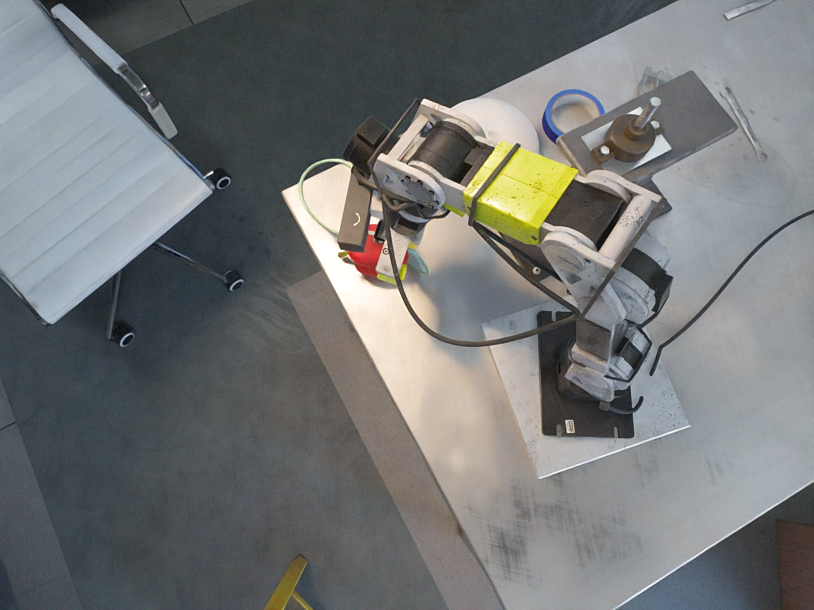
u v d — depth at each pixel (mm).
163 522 1567
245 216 1823
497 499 778
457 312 851
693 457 797
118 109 1370
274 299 1747
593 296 488
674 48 986
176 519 1570
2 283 1752
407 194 555
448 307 853
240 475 1603
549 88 962
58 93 1384
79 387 1667
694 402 818
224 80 1963
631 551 762
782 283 869
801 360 837
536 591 747
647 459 795
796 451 801
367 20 2038
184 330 1717
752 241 888
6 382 1669
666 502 780
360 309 851
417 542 1559
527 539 765
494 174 496
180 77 1964
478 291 861
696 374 829
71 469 1604
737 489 786
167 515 1572
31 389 1664
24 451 1616
